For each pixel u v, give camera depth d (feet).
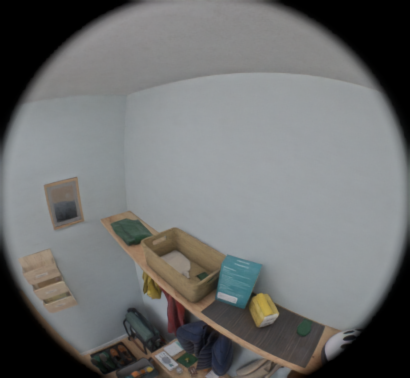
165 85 2.544
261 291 2.197
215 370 2.241
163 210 3.246
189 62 1.498
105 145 3.461
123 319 5.152
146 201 3.590
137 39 0.887
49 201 2.757
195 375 3.201
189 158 2.542
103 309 4.409
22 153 2.066
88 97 2.772
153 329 4.207
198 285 1.873
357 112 1.064
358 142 1.141
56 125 2.482
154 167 3.152
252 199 2.036
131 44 0.959
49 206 2.760
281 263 1.932
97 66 1.308
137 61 1.382
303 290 1.772
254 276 1.781
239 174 2.078
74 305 3.546
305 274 1.737
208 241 2.657
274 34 0.719
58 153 2.707
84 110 2.825
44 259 2.807
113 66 1.419
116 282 4.625
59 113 2.438
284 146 1.655
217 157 2.227
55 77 1.220
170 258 2.769
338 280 1.456
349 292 1.355
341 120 1.201
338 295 1.454
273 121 1.660
